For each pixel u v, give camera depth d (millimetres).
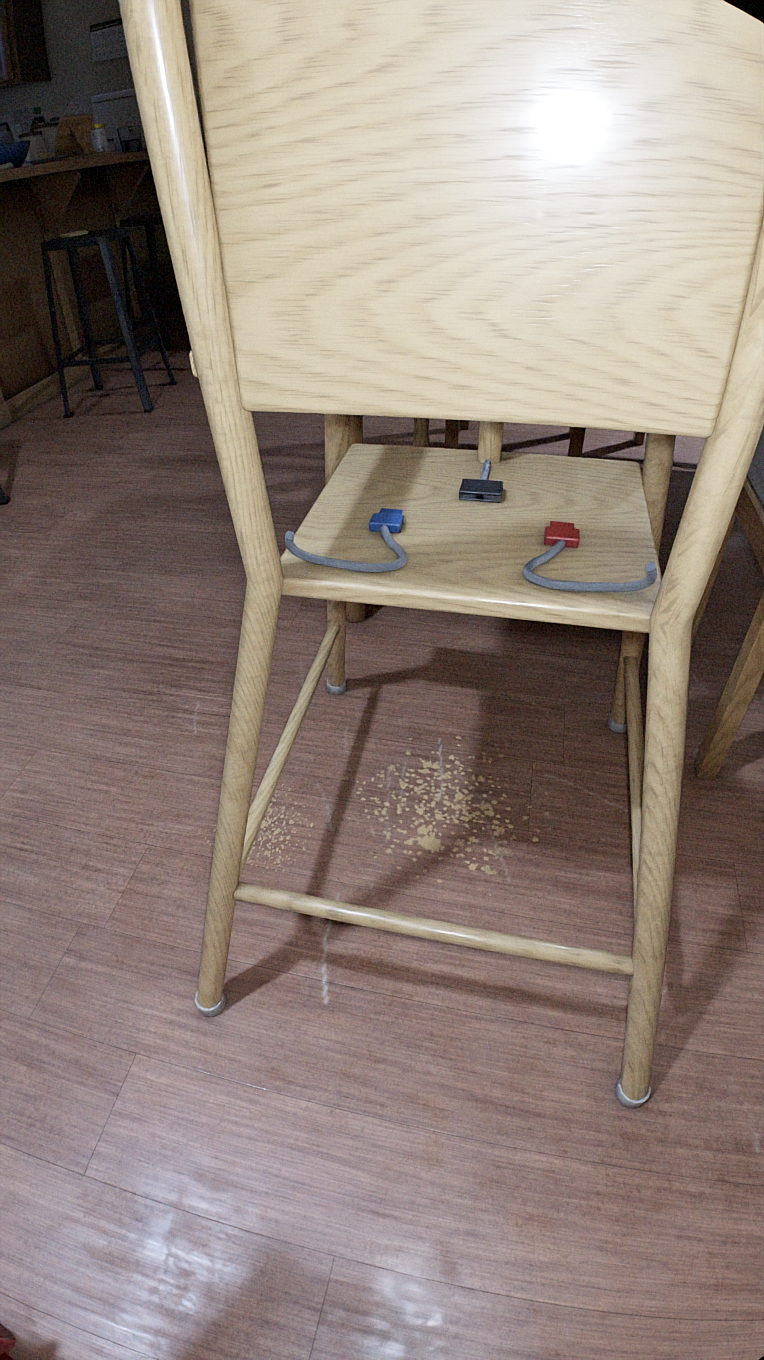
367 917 728
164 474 2143
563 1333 579
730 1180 674
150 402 2604
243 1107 769
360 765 1171
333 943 926
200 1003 840
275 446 2274
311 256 389
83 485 2115
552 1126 737
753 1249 616
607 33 279
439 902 966
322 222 374
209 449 2283
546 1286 615
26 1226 666
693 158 309
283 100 334
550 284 369
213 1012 845
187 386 2843
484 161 335
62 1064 808
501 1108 756
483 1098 766
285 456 2205
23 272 2550
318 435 2332
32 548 1818
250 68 325
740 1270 602
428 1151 725
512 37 291
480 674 1340
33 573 1715
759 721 1208
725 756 1073
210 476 2112
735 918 920
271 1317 605
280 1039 829
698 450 2139
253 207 376
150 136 343
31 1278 624
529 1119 745
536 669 1344
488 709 1263
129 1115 762
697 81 283
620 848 1020
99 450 2337
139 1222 674
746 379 371
